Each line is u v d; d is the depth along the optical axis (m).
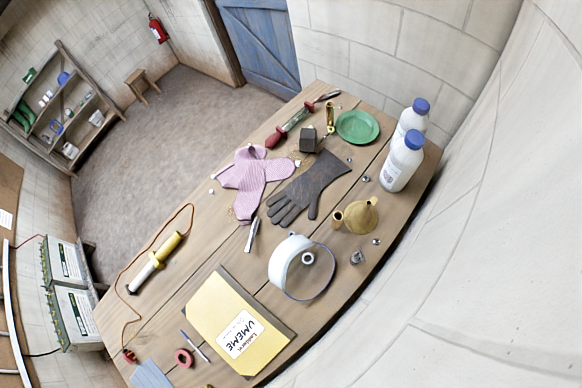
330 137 0.725
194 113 2.159
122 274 0.638
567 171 0.054
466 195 0.265
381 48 0.720
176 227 0.683
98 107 2.262
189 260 0.623
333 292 0.515
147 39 2.239
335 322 0.516
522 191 0.112
